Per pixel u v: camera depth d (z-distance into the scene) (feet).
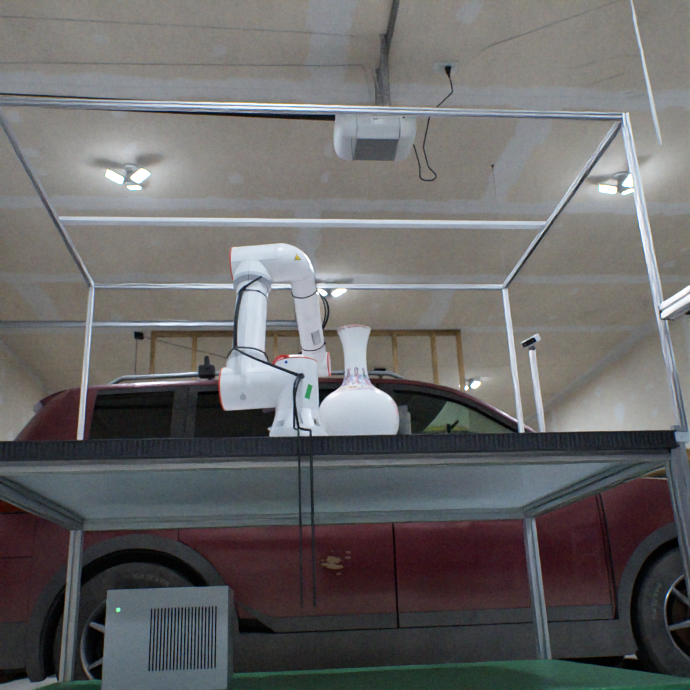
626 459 6.538
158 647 7.353
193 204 17.525
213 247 19.572
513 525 12.029
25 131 14.725
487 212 18.385
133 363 27.998
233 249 7.448
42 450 6.009
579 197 17.876
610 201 18.106
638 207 7.395
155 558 11.782
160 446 6.092
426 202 17.831
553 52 13.186
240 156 15.785
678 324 24.377
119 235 18.785
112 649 7.311
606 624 11.734
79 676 10.875
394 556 11.946
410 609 11.526
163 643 7.367
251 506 9.367
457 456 6.449
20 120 14.402
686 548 6.359
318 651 11.294
